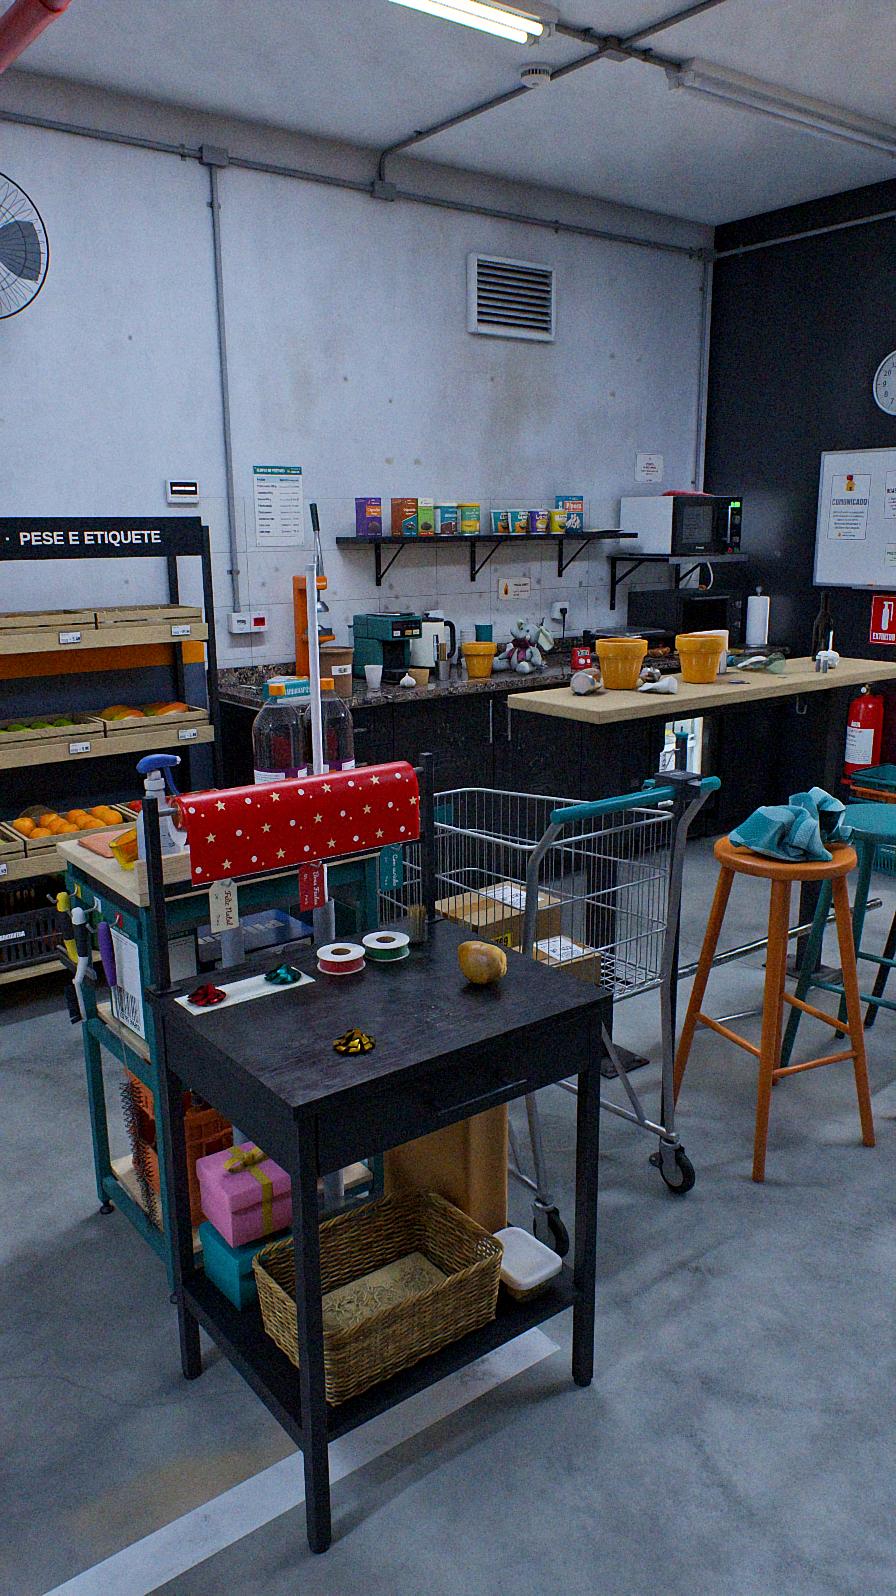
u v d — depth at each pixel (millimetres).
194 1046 1784
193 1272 2002
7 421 3694
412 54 3431
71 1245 2428
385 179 4356
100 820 3573
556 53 3434
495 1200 2054
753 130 4130
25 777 3943
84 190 3706
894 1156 2737
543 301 4892
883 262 4818
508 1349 2110
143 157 3800
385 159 4305
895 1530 1728
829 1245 2404
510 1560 1683
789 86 3715
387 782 2043
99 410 3865
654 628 5250
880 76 3640
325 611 4257
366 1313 1874
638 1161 2725
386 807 2044
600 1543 1709
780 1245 2405
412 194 4411
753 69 3572
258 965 1980
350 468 4496
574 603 5362
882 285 4837
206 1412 1968
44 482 3799
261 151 4041
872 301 4884
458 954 1895
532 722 4571
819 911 3010
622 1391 2006
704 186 4813
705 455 5711
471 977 1867
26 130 3570
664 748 5012
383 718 4123
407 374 4575
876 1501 1778
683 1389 2010
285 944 2445
